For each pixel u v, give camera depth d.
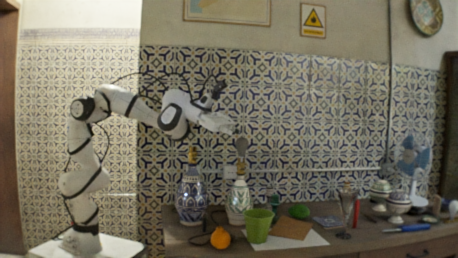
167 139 1.732
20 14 2.616
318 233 1.412
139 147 1.715
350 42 1.838
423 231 1.369
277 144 1.821
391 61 1.869
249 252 1.231
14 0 2.411
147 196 1.745
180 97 1.400
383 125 1.912
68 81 2.758
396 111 1.918
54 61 2.723
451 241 1.420
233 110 1.767
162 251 1.786
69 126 1.542
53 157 2.800
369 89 1.875
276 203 1.538
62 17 2.702
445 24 1.937
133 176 2.923
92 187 1.559
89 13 2.734
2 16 2.539
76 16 2.720
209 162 1.776
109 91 1.466
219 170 1.774
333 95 1.843
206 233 1.391
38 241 2.845
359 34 1.842
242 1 1.719
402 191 1.492
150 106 1.703
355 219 1.453
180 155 1.749
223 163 1.787
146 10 1.659
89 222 1.552
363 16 1.835
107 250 1.619
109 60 2.794
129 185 2.923
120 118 2.856
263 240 1.301
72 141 1.531
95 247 1.573
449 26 1.944
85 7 2.723
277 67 1.779
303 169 1.846
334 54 1.829
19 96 2.704
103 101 1.473
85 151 1.540
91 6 2.730
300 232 1.413
